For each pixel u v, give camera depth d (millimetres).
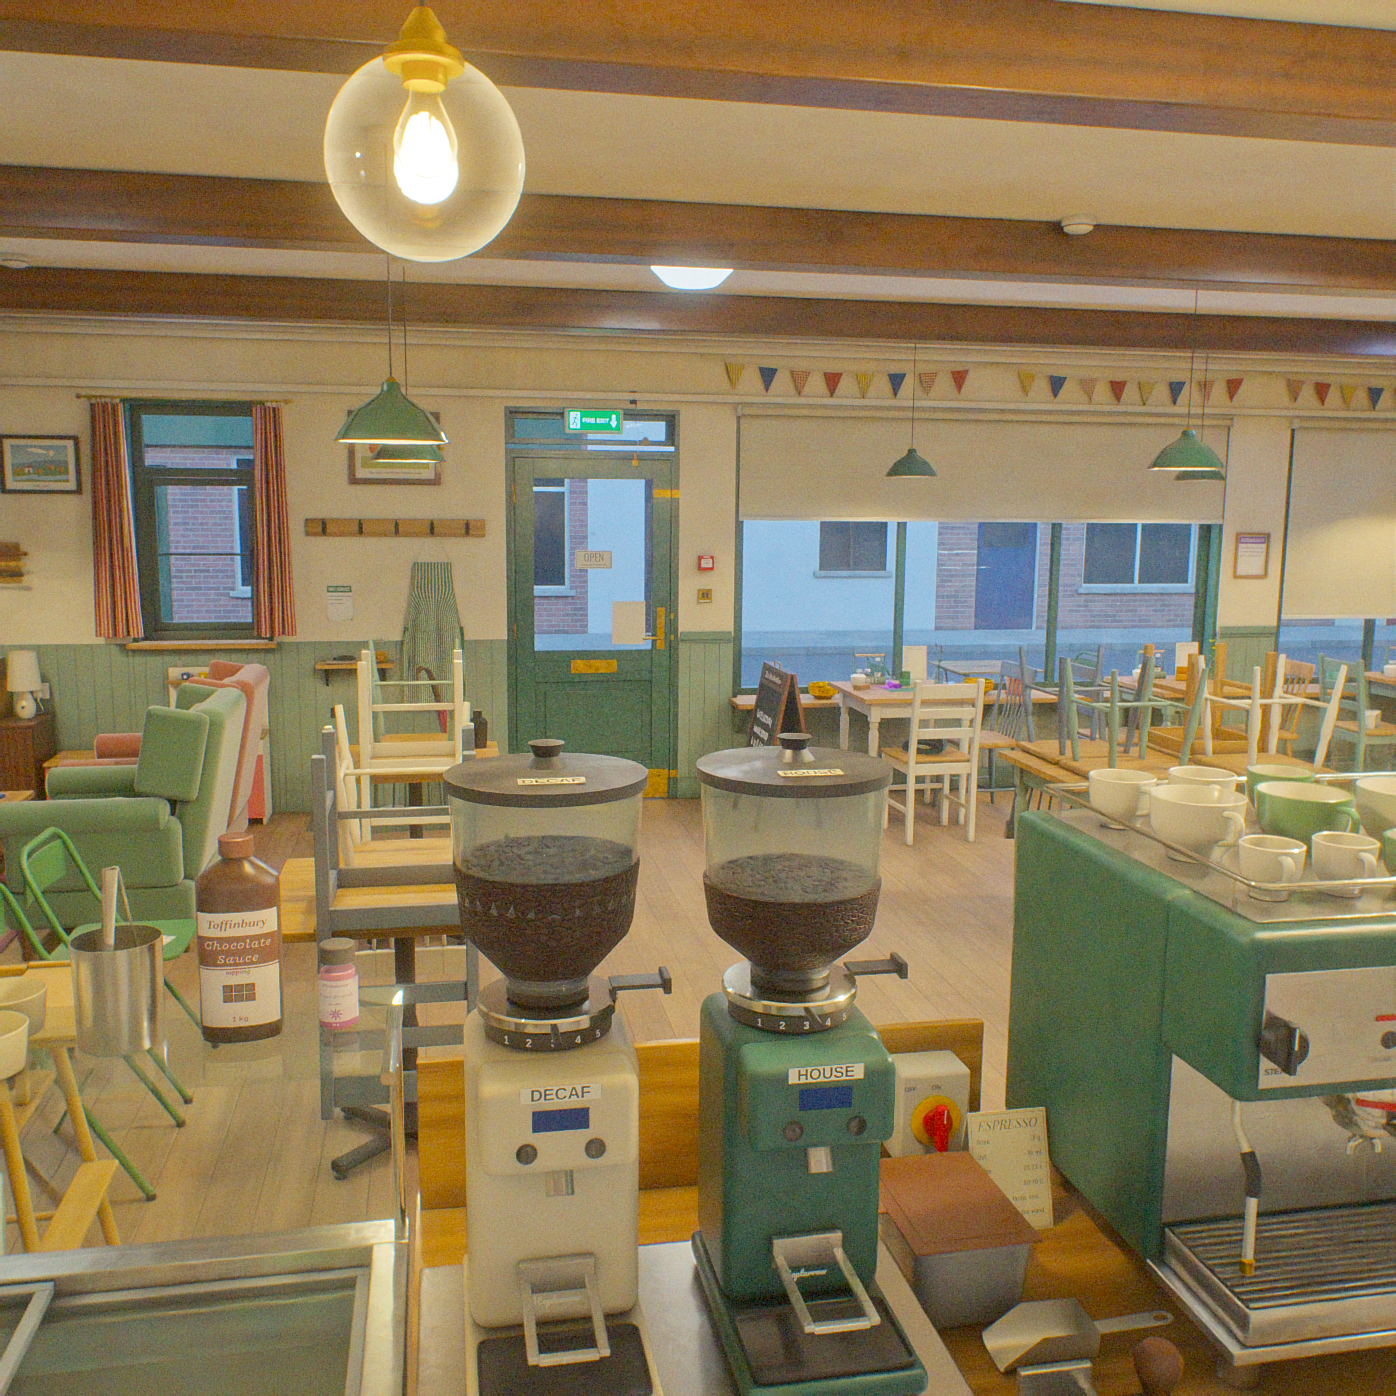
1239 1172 1430
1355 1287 1373
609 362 7602
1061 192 3938
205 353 7176
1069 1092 1600
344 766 3820
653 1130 1715
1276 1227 1417
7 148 3551
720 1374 1213
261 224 3879
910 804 6985
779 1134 1182
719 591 7926
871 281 5559
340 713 3916
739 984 1285
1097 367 8184
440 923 3247
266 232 3885
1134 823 1620
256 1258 1604
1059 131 3293
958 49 2407
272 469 7209
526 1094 1130
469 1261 1221
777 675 7366
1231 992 1265
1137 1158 1444
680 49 2313
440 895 3494
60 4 2117
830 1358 1188
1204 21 2489
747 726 8085
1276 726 5492
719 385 7745
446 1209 1674
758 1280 1261
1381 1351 1410
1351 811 1453
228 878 1432
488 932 1176
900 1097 1704
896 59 2388
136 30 2156
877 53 2380
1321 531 8633
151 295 5493
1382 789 1593
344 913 3198
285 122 3279
